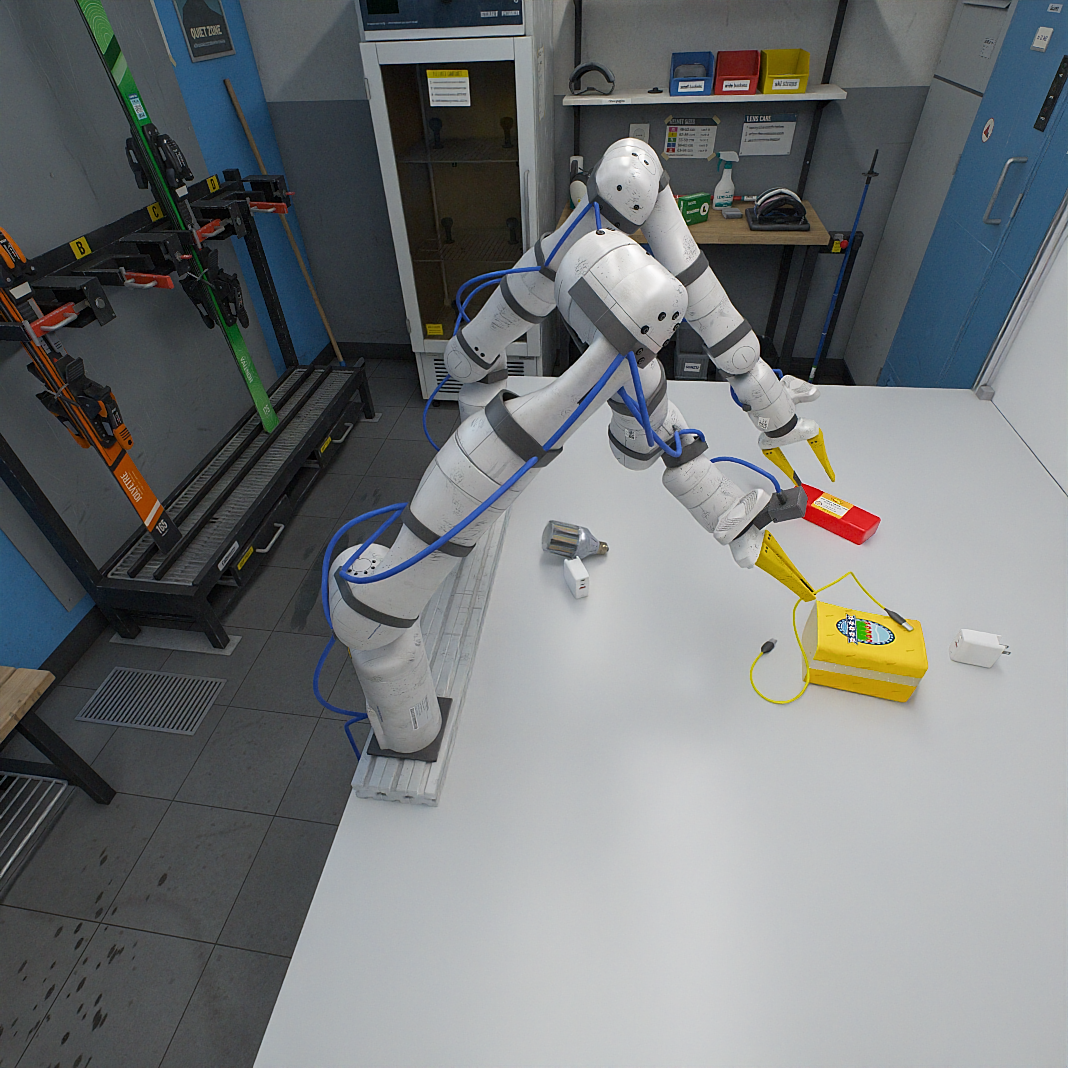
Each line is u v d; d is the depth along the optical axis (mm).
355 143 2917
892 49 2407
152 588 1939
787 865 803
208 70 2476
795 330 2675
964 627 1074
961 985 703
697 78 2330
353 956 746
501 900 785
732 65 2467
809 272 2513
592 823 852
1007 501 1314
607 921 763
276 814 1669
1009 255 1787
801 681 1006
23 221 1779
